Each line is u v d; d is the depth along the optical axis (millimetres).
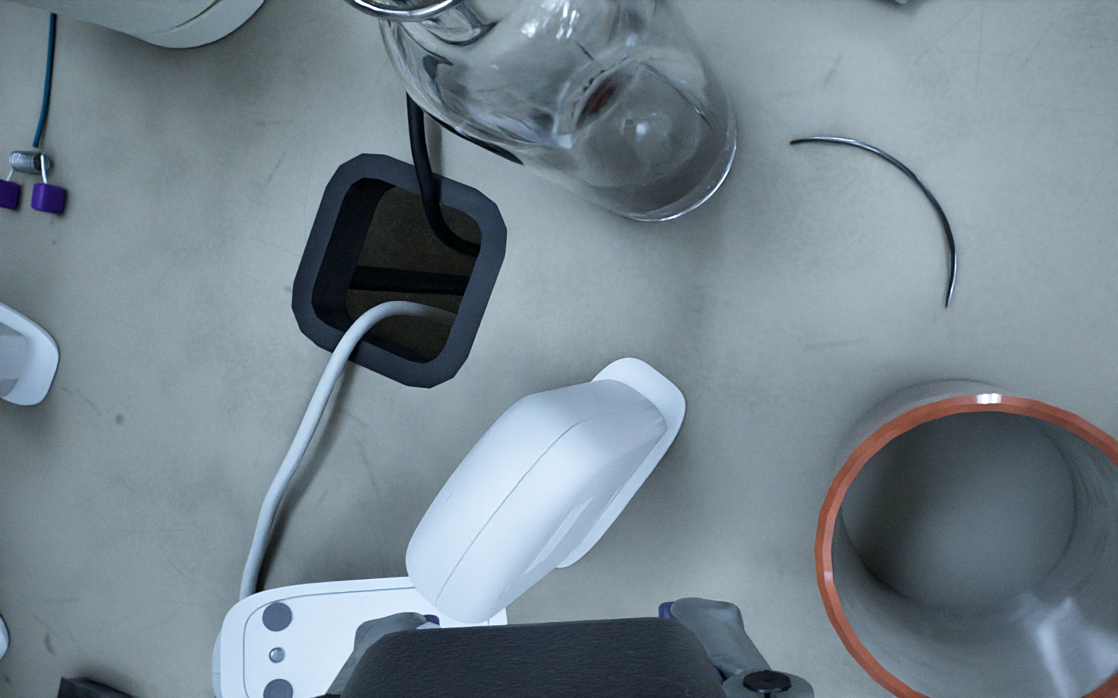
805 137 336
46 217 427
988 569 317
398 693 54
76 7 340
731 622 153
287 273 394
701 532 349
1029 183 317
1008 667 263
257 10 396
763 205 341
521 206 366
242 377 401
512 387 368
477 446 254
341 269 405
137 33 382
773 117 339
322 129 388
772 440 341
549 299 363
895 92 328
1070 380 314
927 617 308
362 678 57
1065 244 314
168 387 411
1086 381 313
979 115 321
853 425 334
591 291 359
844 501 329
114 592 421
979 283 322
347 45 385
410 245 1188
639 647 59
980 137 321
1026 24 316
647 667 56
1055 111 314
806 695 123
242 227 400
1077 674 241
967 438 318
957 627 301
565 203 361
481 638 62
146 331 414
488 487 245
